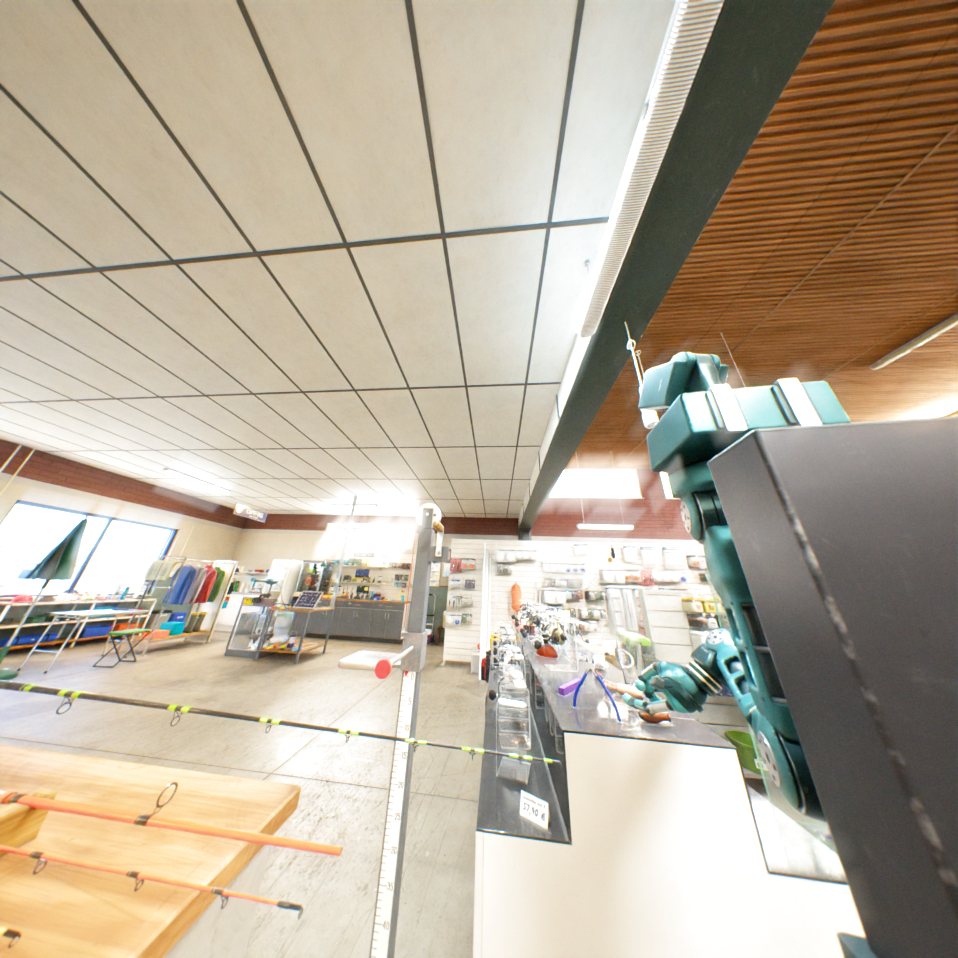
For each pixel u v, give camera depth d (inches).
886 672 8.08
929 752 7.35
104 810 16.02
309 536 305.04
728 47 30.50
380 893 20.14
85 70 41.05
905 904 7.33
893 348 147.59
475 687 141.85
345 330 81.66
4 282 72.41
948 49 68.22
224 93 42.45
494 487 203.66
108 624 208.00
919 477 9.75
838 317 132.91
